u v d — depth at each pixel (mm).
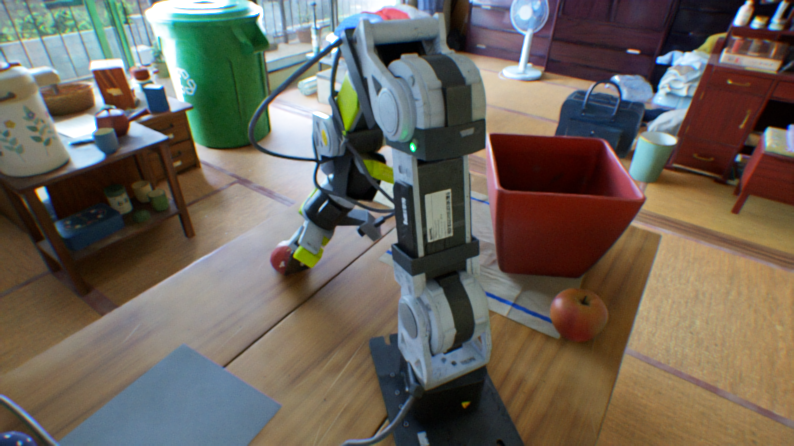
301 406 487
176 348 546
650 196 2273
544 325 593
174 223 1955
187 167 2322
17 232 1868
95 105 2149
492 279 667
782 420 1252
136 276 1667
